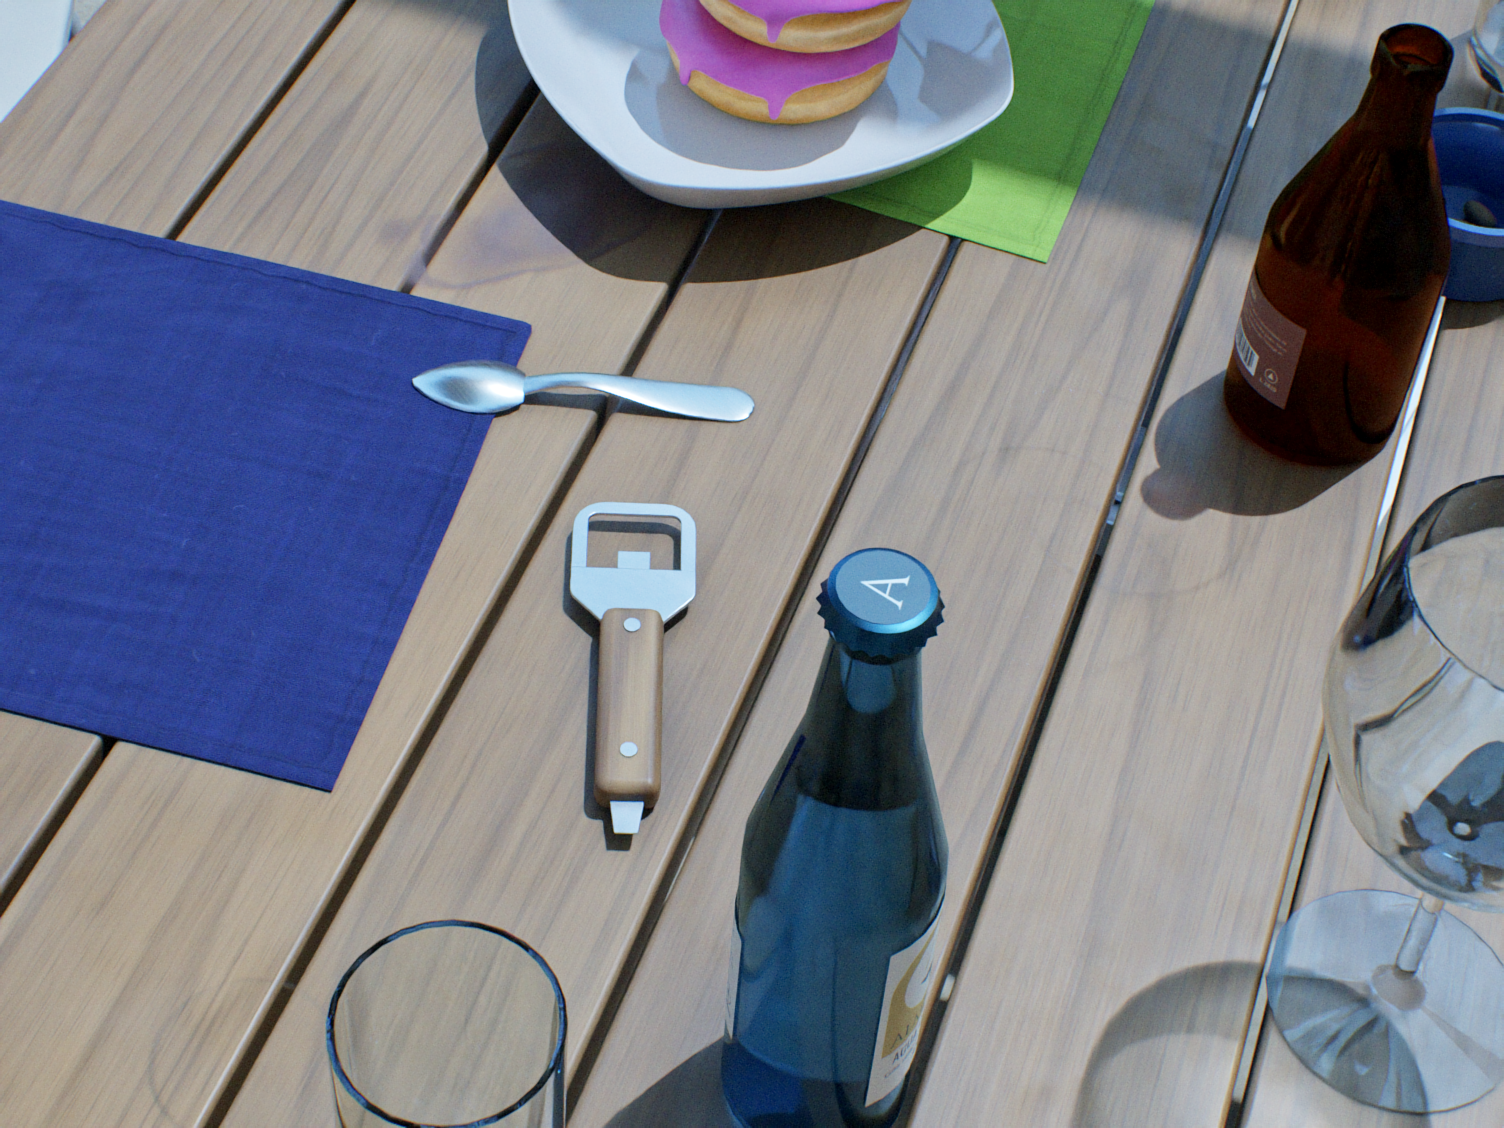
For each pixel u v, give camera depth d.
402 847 0.895
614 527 0.998
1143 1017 0.871
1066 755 0.940
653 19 1.191
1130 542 1.010
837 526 1.006
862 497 1.016
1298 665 0.975
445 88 1.161
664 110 1.149
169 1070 0.834
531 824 0.905
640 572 0.973
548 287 1.082
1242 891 0.907
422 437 1.020
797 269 1.099
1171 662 0.972
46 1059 0.834
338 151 1.129
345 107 1.148
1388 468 1.046
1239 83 1.201
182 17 1.181
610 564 0.985
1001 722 0.948
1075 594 0.993
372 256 1.087
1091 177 1.151
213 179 1.117
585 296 1.080
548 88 1.109
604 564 0.985
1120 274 1.111
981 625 0.978
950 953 0.885
